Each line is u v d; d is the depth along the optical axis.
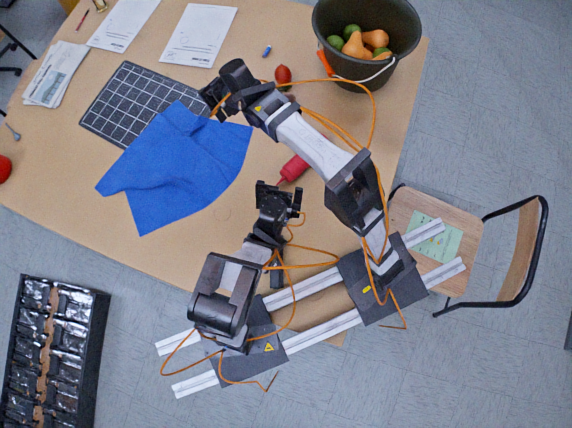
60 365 1.595
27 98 1.273
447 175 1.945
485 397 1.635
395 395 1.663
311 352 1.731
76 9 1.405
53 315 1.643
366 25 1.205
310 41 1.292
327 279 1.038
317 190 1.142
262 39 1.301
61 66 1.305
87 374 1.602
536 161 1.956
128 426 1.640
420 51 1.272
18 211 1.155
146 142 1.199
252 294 0.656
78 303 1.676
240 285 0.634
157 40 1.321
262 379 1.702
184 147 1.180
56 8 2.412
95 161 1.193
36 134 1.235
